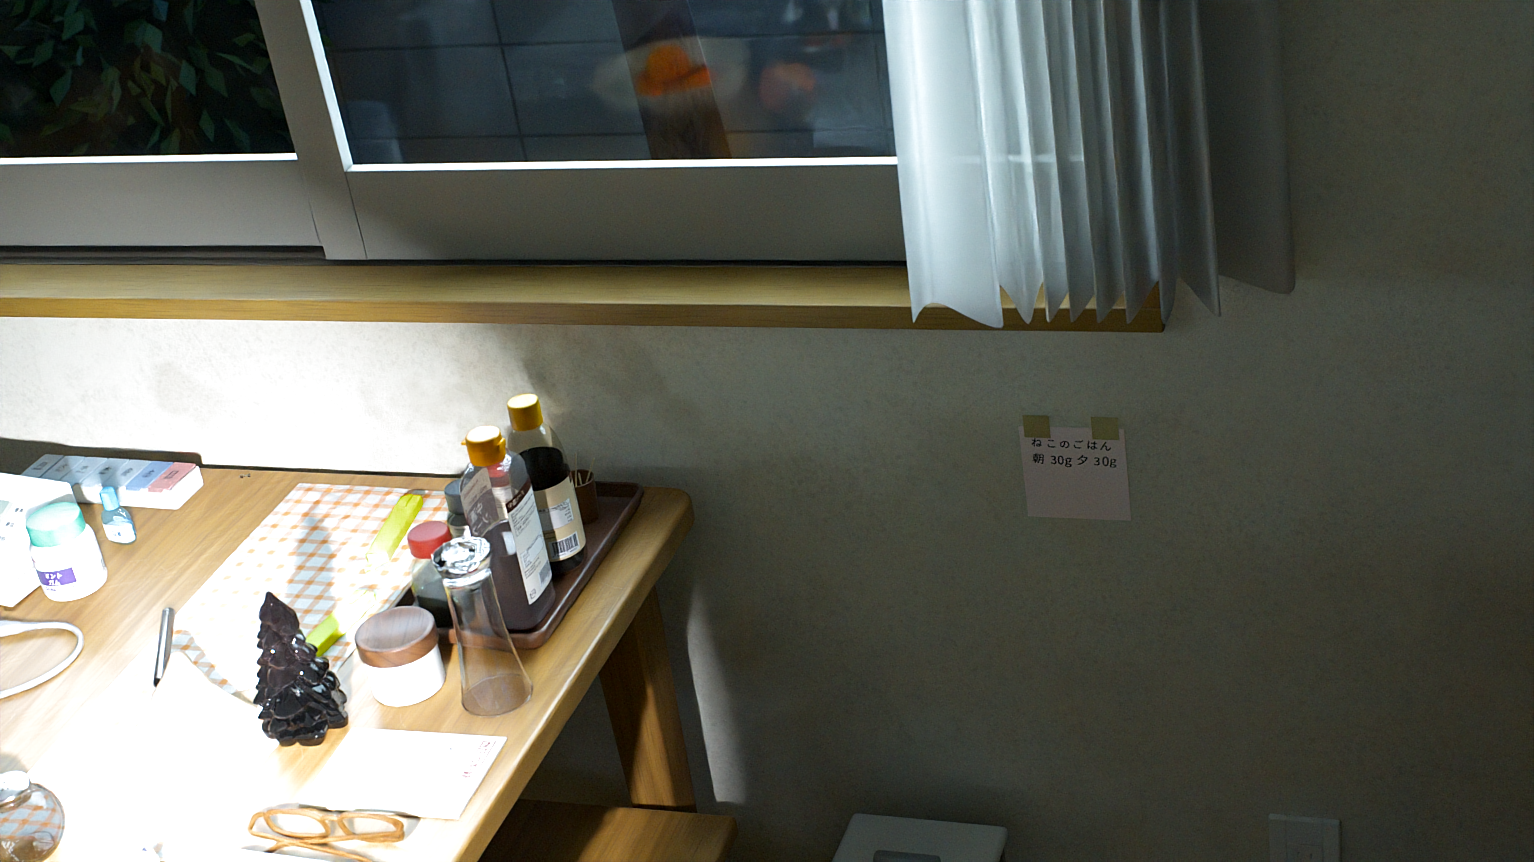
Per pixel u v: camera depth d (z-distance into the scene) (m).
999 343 2.047
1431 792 2.148
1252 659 2.136
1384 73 1.804
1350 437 1.981
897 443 2.139
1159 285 1.838
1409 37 1.783
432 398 2.294
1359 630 2.081
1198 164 1.795
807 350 2.118
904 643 2.261
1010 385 2.066
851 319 2.070
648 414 2.216
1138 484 2.076
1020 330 2.019
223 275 2.356
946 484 2.145
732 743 2.406
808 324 2.088
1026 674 2.231
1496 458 1.946
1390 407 1.954
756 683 2.352
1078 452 2.077
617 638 2.040
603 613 2.038
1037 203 1.831
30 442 2.513
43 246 2.511
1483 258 1.857
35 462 2.428
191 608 2.156
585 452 2.266
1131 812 2.279
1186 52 1.759
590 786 2.509
